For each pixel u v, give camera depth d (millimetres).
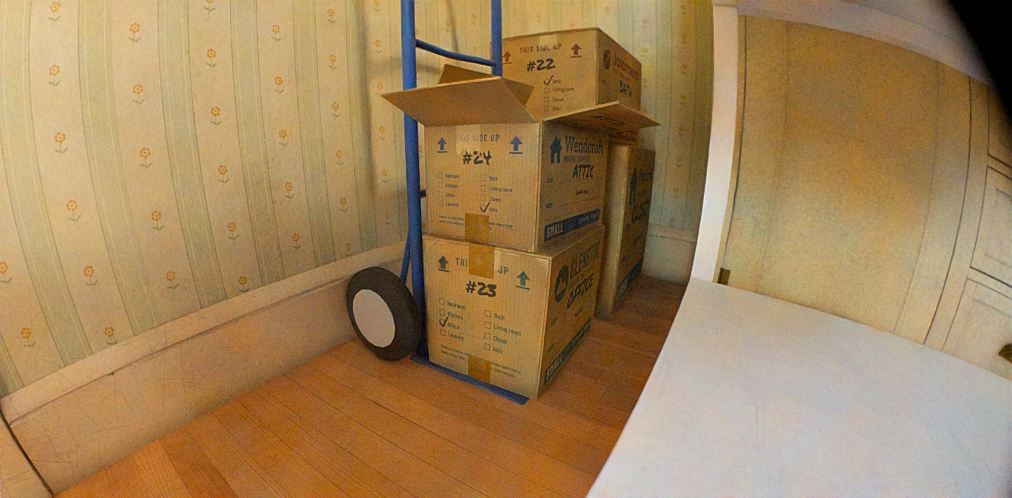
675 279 1210
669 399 292
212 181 564
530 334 617
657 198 1165
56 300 403
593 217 713
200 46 460
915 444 184
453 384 726
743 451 228
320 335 825
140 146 449
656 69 985
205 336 611
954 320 374
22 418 365
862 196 471
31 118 298
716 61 414
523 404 658
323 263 805
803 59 446
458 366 742
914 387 250
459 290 669
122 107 404
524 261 573
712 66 873
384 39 738
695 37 861
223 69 507
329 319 834
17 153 299
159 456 531
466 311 678
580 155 594
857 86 394
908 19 176
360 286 749
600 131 629
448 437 594
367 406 670
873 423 222
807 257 592
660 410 280
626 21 965
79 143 371
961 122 244
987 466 121
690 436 250
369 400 686
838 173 491
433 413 649
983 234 278
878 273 492
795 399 271
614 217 840
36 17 236
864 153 438
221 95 523
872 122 402
